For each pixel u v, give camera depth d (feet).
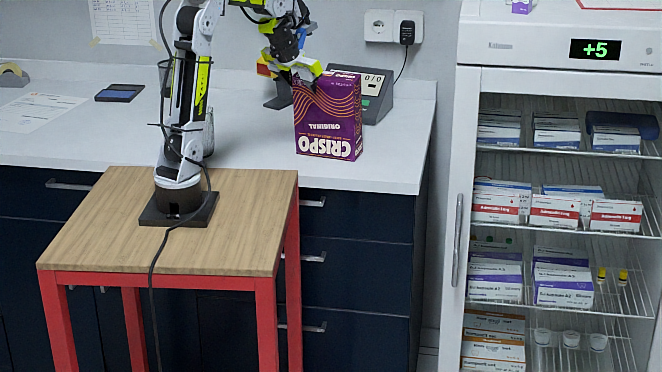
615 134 6.033
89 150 6.996
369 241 6.813
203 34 5.384
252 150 6.975
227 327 7.450
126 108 7.915
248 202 5.862
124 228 5.525
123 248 5.284
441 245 8.801
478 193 6.432
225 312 7.383
